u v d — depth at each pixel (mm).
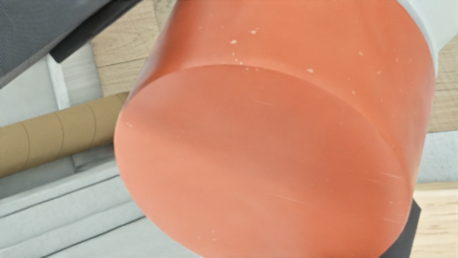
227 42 117
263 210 128
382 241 126
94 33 120
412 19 129
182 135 123
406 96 121
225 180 126
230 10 121
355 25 121
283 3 121
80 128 1743
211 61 115
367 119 114
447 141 1425
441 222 476
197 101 119
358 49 119
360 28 121
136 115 123
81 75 1882
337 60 116
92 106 1785
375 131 114
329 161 119
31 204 1589
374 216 123
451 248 475
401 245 140
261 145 121
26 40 106
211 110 119
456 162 1421
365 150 117
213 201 130
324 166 120
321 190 123
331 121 115
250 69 113
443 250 479
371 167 118
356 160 118
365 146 116
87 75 1892
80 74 1880
